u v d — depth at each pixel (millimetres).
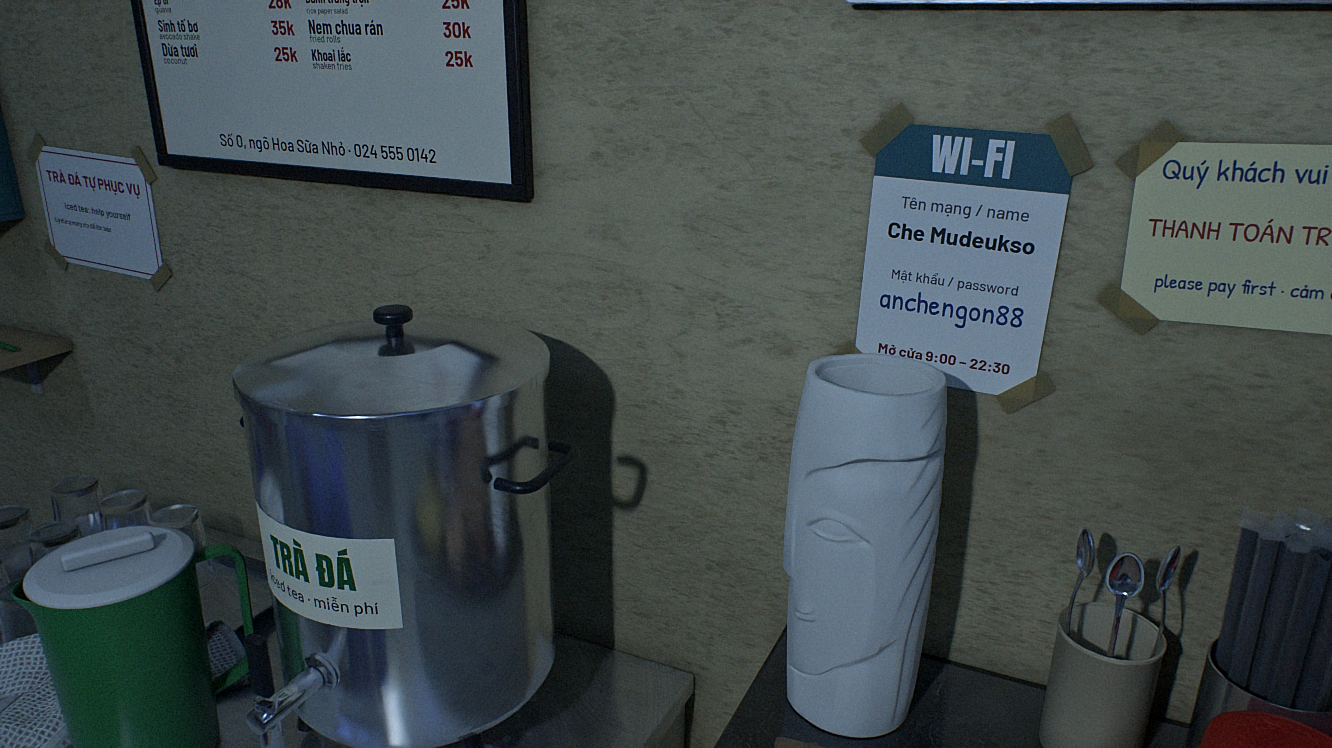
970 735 779
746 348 868
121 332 1249
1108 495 770
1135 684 701
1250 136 654
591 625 1054
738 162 817
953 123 733
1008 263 744
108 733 811
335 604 739
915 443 678
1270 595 674
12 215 1244
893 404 672
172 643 819
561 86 866
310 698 789
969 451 808
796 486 737
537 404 782
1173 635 782
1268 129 648
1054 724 746
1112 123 687
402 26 901
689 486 941
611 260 900
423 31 893
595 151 872
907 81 738
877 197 771
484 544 753
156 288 1188
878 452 677
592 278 915
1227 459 723
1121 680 700
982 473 809
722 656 989
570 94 865
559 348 957
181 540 851
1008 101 712
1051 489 788
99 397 1314
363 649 750
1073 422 764
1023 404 776
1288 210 654
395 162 954
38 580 788
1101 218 709
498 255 954
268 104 1002
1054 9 681
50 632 778
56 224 1234
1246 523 732
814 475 719
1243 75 645
